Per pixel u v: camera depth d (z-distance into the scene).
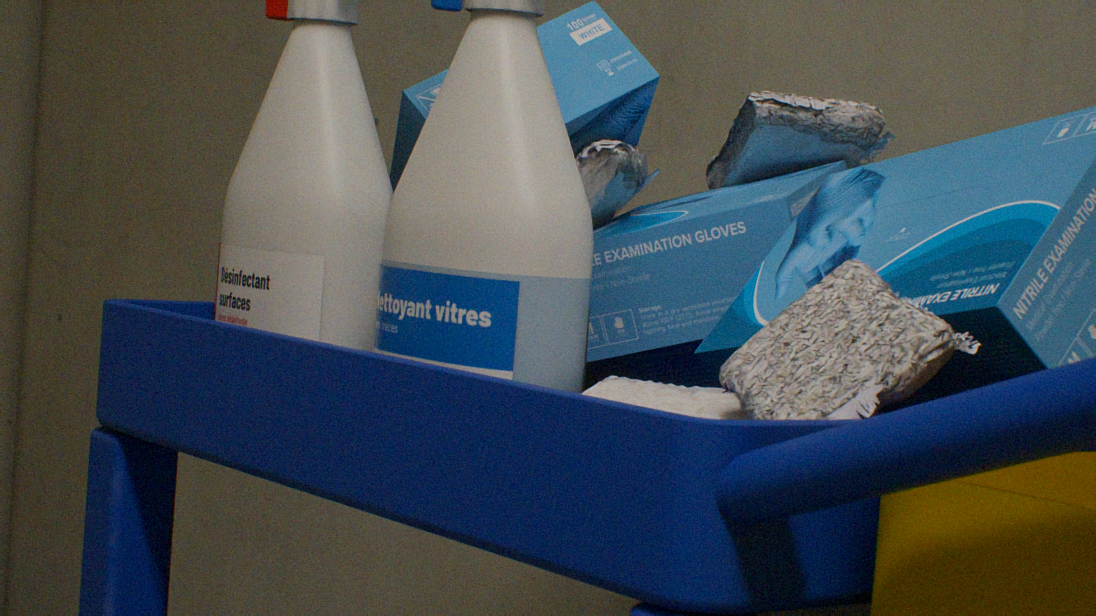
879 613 0.634
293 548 1.738
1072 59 1.083
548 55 0.985
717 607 0.640
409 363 0.767
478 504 0.727
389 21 1.640
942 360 0.687
